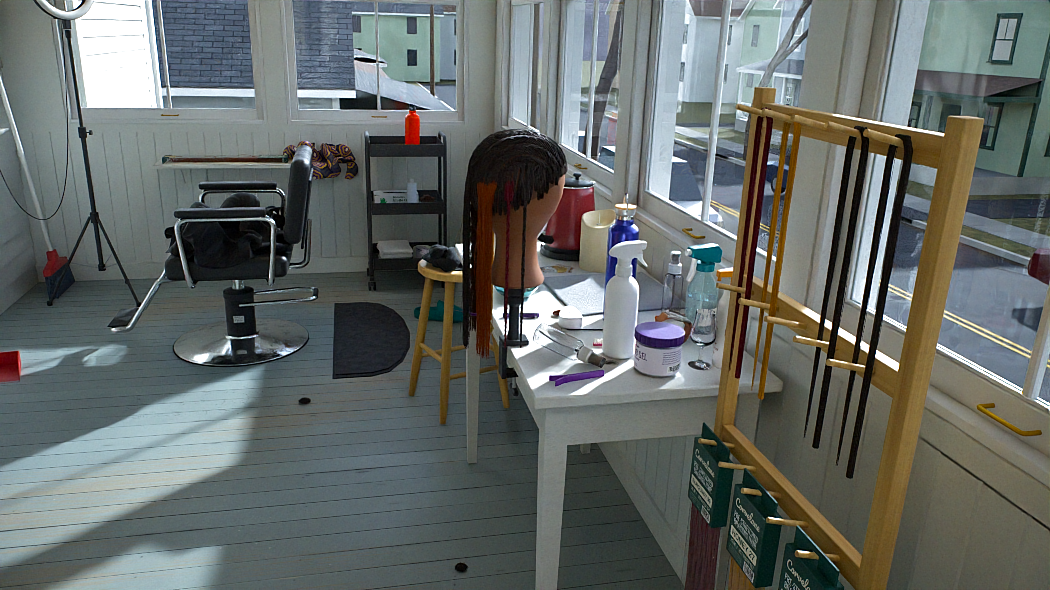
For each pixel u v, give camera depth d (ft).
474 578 6.827
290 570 6.856
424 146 13.422
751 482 4.057
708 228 6.482
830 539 3.601
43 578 6.664
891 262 3.049
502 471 8.497
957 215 2.825
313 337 11.974
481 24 14.348
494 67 14.636
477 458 8.739
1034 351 3.436
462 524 7.566
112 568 6.811
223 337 11.532
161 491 7.945
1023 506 3.345
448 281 9.074
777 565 5.327
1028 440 3.465
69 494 7.847
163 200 14.128
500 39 14.024
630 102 7.768
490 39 14.464
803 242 4.892
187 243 10.601
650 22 7.493
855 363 3.277
